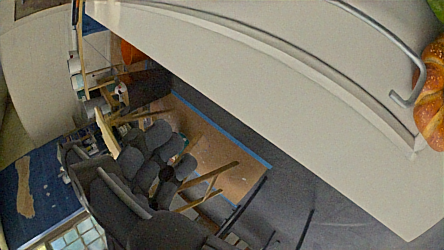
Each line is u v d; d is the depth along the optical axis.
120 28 0.365
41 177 1.407
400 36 0.076
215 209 2.072
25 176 1.131
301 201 1.144
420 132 0.077
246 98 0.209
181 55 0.250
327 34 0.124
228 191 1.680
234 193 1.629
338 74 0.131
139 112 1.766
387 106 0.108
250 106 0.210
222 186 1.709
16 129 1.460
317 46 0.135
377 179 0.132
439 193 0.061
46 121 1.801
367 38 0.100
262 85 0.188
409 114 0.092
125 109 1.237
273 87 0.181
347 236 0.952
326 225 1.064
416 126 0.081
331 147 0.162
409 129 0.095
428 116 0.062
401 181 0.109
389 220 0.124
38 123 1.616
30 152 1.503
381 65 0.101
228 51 0.197
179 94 1.546
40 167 1.507
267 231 1.582
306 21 0.130
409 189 0.101
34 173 1.334
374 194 0.138
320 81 0.144
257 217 1.574
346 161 0.155
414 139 0.091
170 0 0.218
